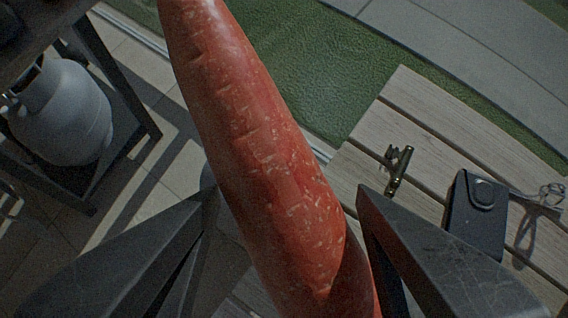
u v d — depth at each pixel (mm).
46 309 52
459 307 56
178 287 94
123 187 1191
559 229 410
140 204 1169
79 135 929
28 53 367
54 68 825
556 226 412
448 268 68
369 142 456
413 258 74
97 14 1409
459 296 59
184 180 1207
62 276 62
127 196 1179
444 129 467
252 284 384
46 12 388
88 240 1111
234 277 1084
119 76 901
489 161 449
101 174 1098
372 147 454
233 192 104
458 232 393
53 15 384
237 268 1095
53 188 892
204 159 1240
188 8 99
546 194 384
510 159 451
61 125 856
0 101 755
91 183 1084
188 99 104
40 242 1096
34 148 871
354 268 109
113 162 1116
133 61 1411
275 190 101
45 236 598
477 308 55
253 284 384
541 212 428
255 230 105
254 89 102
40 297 55
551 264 391
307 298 104
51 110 829
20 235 1101
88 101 921
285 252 102
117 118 1182
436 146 456
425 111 477
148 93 1346
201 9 99
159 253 76
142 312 67
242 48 104
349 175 438
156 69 1393
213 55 99
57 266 1067
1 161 676
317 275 103
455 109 481
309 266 102
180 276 97
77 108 882
